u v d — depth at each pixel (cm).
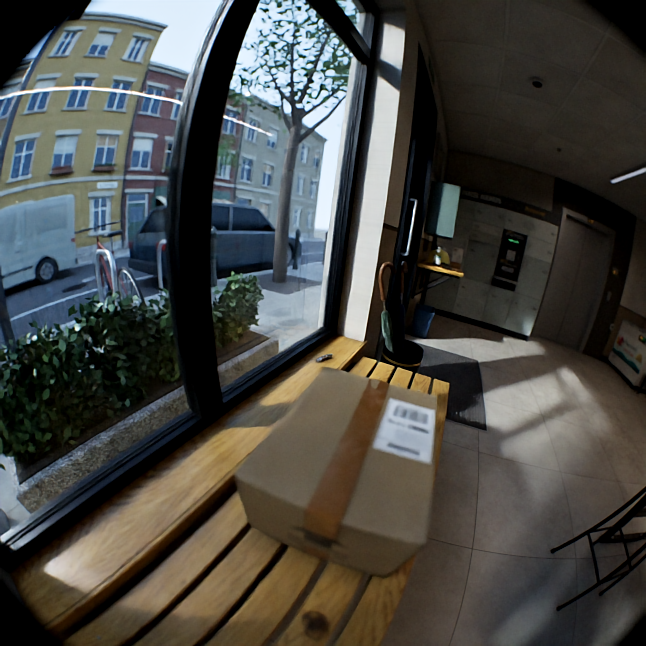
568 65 43.5
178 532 31.9
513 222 259.7
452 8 44.1
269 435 38.6
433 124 151.6
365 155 88.6
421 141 174.3
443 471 104.8
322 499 29.0
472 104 155.5
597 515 60.7
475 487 94.8
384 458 36.9
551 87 77.0
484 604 42.2
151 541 26.6
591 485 80.3
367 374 98.2
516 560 56.0
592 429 126.6
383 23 54.6
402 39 57.1
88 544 18.7
